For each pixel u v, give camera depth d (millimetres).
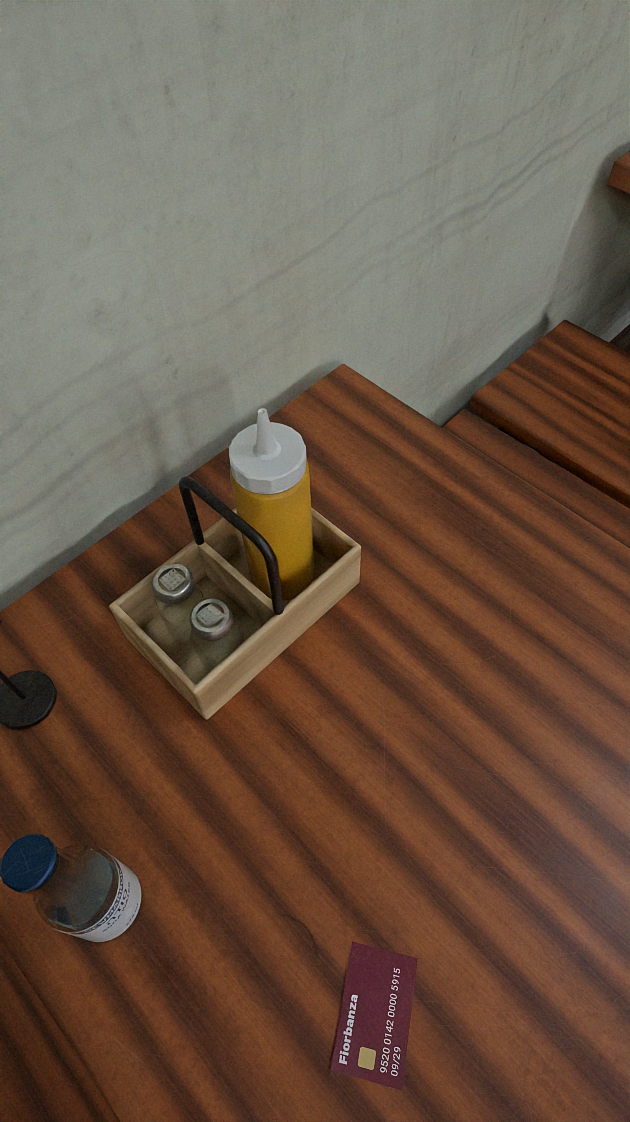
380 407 908
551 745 668
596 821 632
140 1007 565
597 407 1302
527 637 729
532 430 1276
